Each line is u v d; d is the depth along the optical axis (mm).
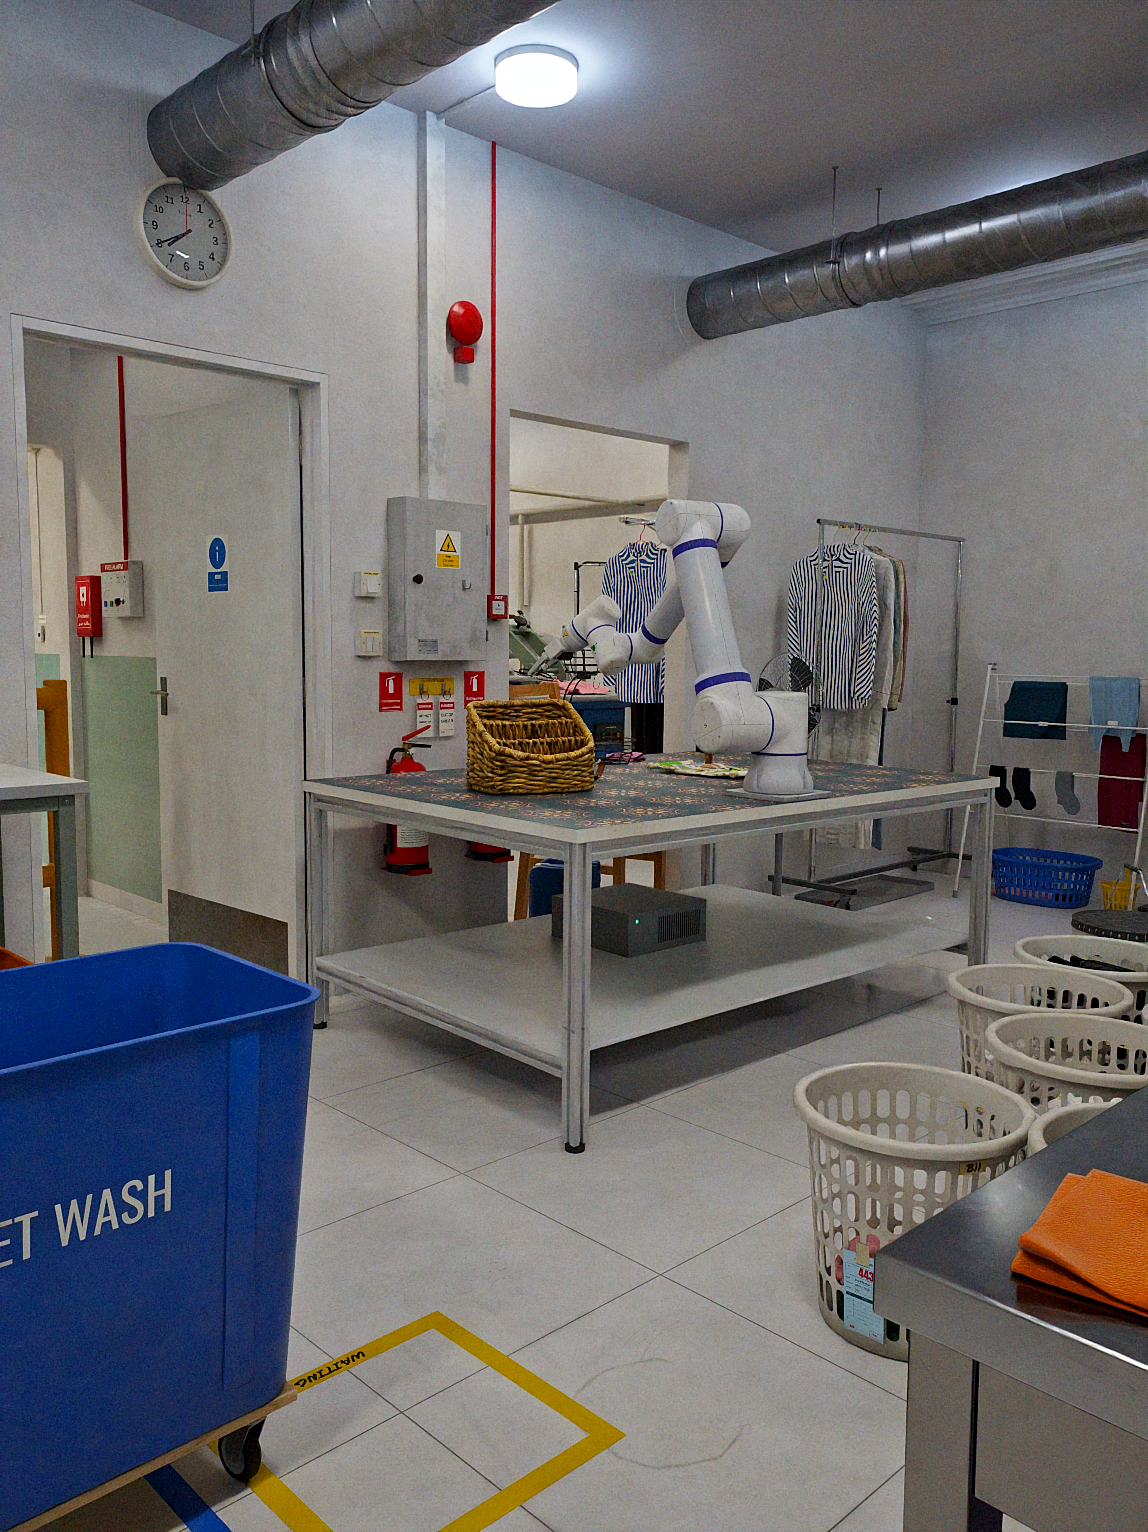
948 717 6551
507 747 3422
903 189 4808
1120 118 4170
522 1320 2200
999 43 3659
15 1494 1498
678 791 3580
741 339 5450
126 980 1965
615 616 3927
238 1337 1687
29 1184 1455
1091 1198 786
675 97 4021
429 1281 2331
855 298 4683
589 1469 1809
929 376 6514
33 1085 1441
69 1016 1903
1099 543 5922
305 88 3006
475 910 4617
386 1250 2448
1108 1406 647
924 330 6494
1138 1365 635
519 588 8875
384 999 3510
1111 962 3553
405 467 4240
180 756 4681
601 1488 1769
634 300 4961
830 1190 2129
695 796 3465
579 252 4731
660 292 5063
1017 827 6308
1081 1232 742
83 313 3442
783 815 3321
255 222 3782
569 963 2889
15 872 3427
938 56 3739
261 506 4194
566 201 4665
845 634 5544
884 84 3922
